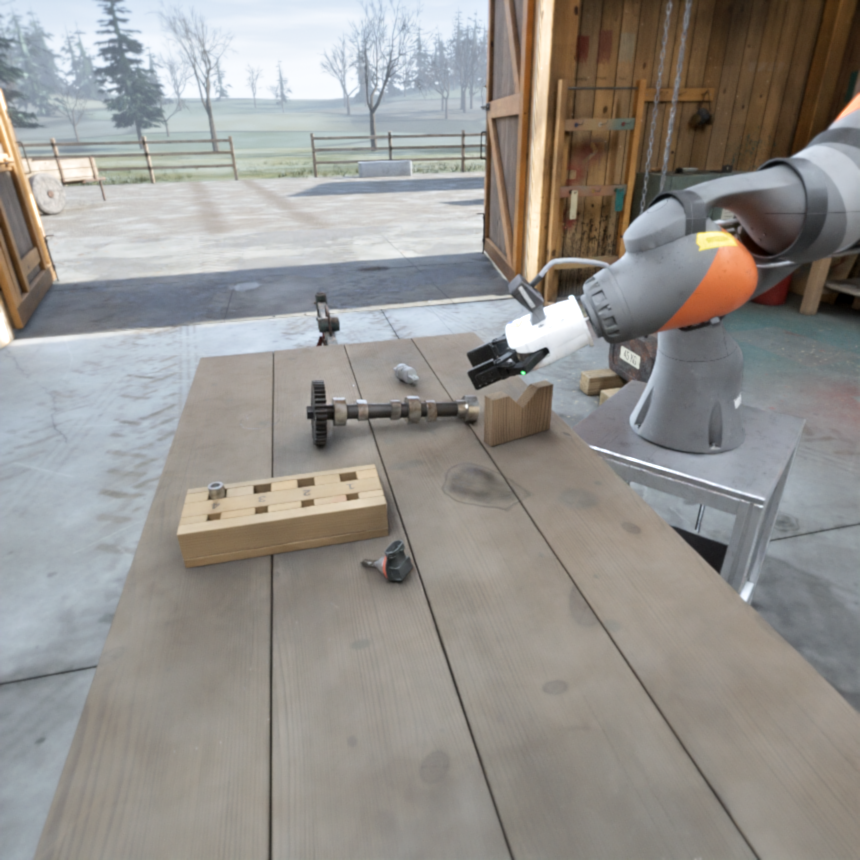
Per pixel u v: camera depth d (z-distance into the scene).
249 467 0.813
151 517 0.710
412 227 8.324
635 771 0.419
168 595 0.589
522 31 4.159
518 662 0.507
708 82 4.267
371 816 0.395
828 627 1.578
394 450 0.849
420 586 0.594
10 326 3.977
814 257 0.754
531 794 0.406
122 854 0.376
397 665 0.506
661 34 4.049
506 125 5.124
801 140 4.516
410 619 0.554
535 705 0.469
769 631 0.532
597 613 0.557
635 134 4.049
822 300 4.477
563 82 3.794
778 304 4.396
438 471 0.794
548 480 0.769
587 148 4.270
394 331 4.019
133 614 0.566
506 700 0.473
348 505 0.646
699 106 4.328
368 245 7.058
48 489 2.274
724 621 0.544
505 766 0.424
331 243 7.237
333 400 0.851
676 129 4.364
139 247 7.245
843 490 2.166
